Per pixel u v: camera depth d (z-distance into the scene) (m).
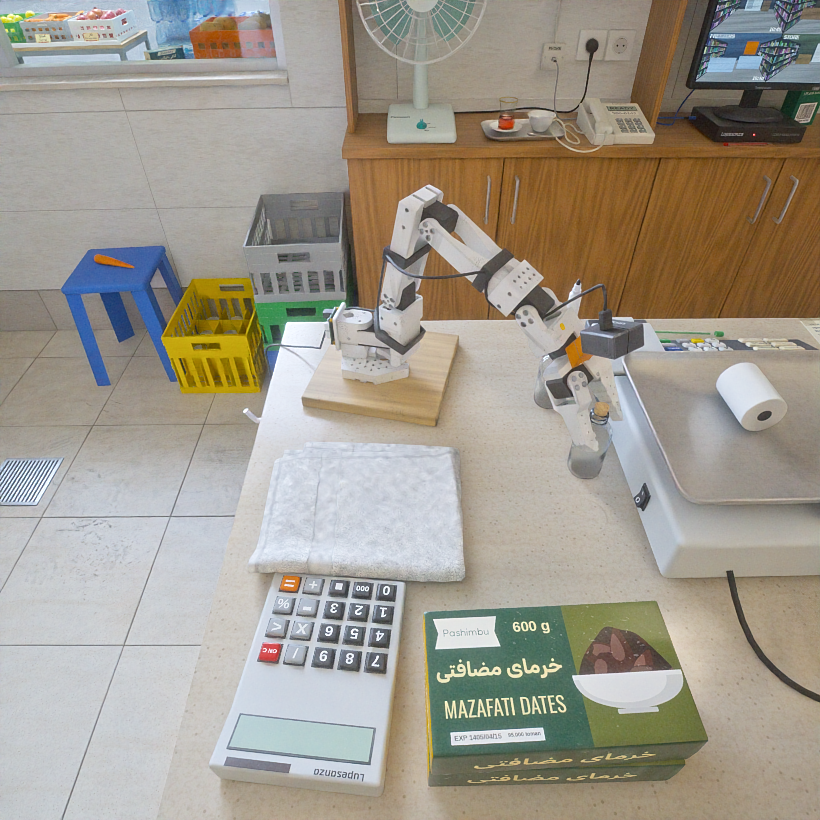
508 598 0.547
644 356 0.673
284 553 0.557
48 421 2.024
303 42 1.710
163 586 1.545
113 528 1.684
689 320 0.891
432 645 0.423
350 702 0.460
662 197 1.711
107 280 1.926
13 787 1.193
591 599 0.546
